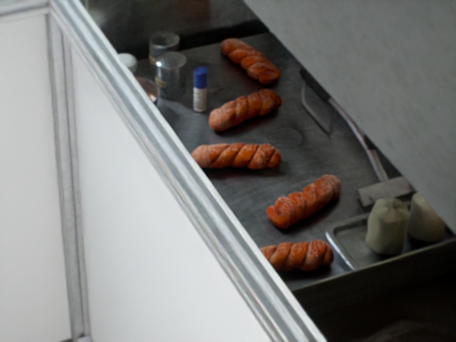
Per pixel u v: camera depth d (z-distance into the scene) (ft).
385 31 1.851
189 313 4.767
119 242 5.555
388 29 1.840
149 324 5.424
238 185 7.588
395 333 6.528
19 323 6.596
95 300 6.398
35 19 5.413
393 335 6.515
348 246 7.125
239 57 8.695
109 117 5.151
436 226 7.045
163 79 8.276
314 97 8.453
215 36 9.134
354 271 6.543
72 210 6.150
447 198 1.795
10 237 6.169
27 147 5.854
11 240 6.185
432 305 6.723
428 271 6.861
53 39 5.410
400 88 1.851
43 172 6.001
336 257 7.044
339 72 2.044
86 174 5.833
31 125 5.781
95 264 6.165
